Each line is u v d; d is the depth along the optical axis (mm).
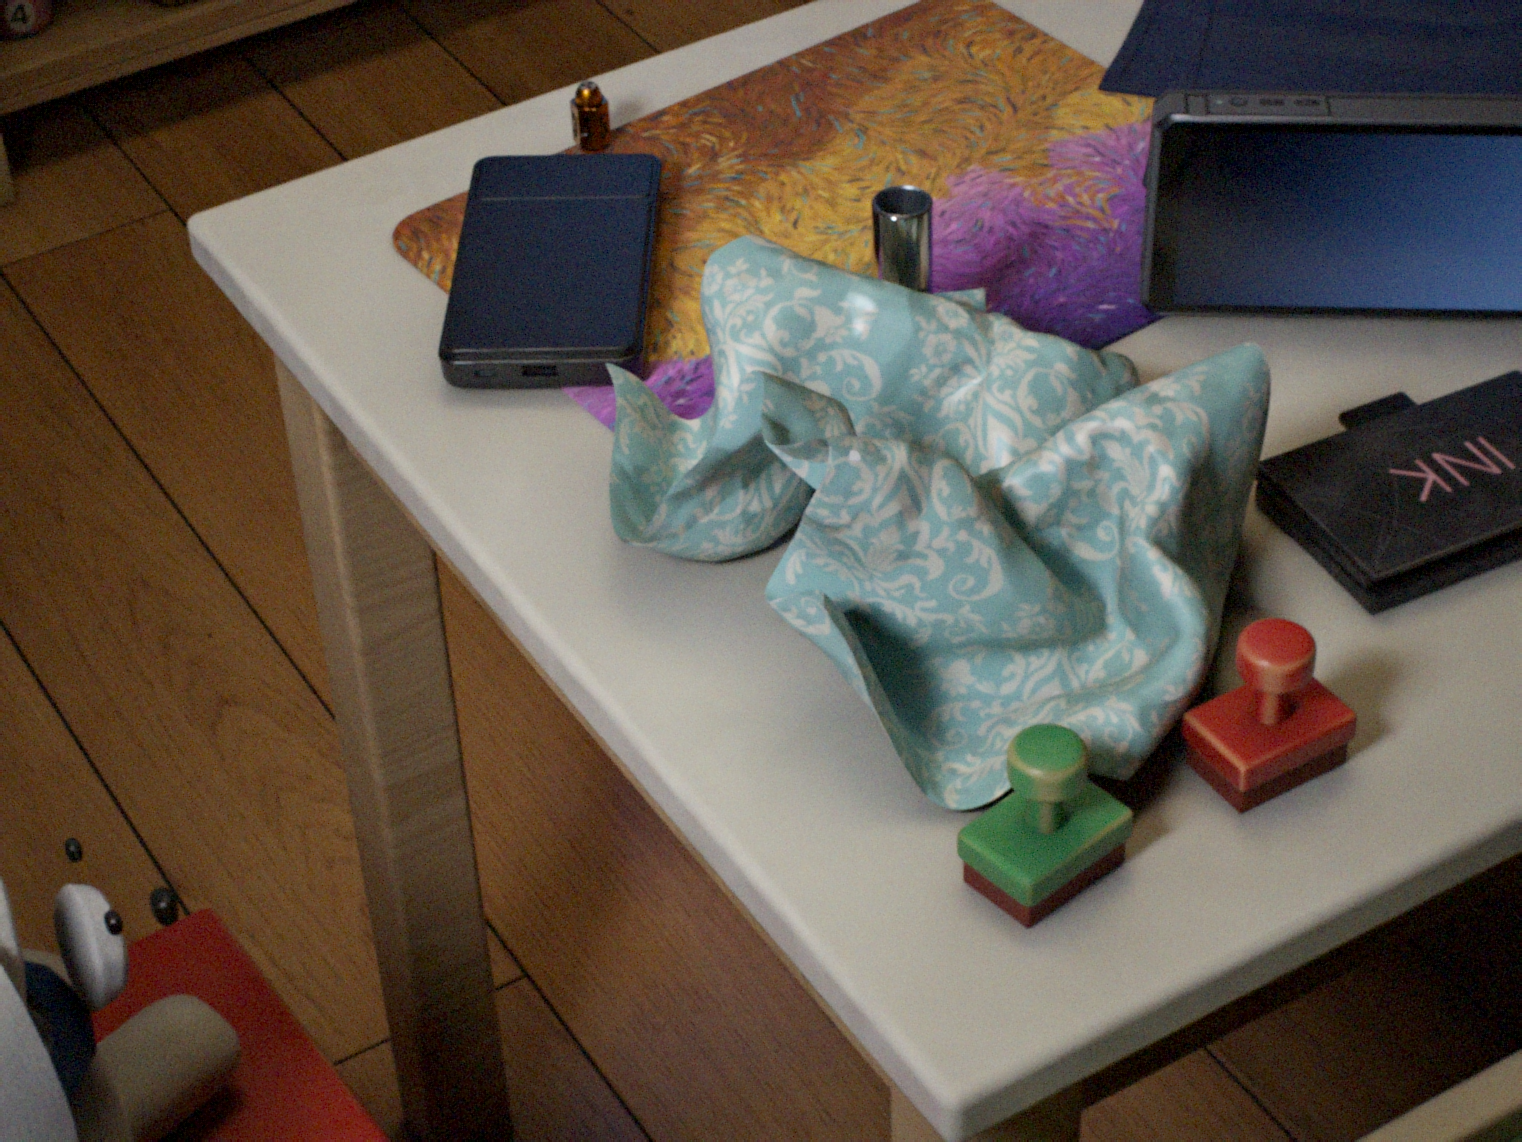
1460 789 929
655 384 1106
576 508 1056
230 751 1777
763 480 1006
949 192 1196
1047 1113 909
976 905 901
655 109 1259
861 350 1034
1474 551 1002
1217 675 974
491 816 1725
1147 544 940
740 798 941
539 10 2437
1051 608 946
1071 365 1035
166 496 1970
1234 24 1282
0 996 953
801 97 1257
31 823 1738
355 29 2428
